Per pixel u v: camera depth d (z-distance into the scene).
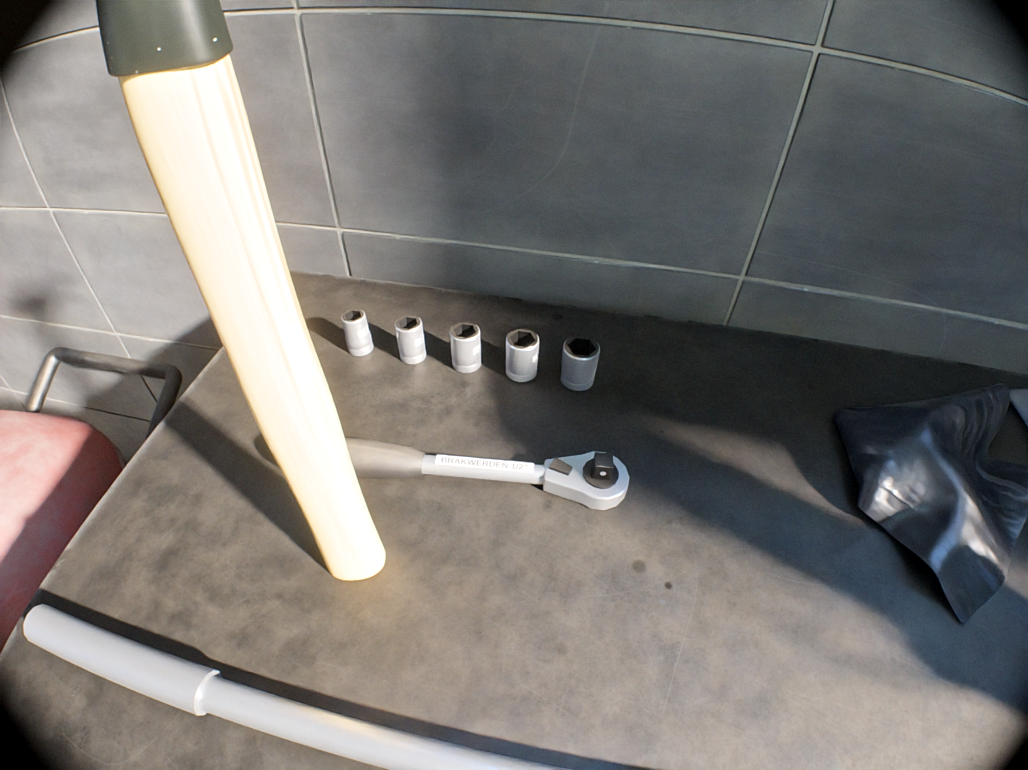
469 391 0.449
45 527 0.502
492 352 0.485
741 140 0.421
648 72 0.399
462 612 0.317
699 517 0.369
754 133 0.415
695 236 0.488
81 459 0.579
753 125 0.411
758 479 0.393
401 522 0.359
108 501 0.357
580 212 0.492
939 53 0.342
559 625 0.313
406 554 0.342
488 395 0.446
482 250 0.539
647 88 0.407
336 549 0.301
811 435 0.426
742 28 0.364
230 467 0.385
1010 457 0.413
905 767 0.253
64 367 0.830
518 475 0.373
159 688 0.255
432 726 0.271
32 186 0.570
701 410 0.442
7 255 0.663
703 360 0.487
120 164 0.533
